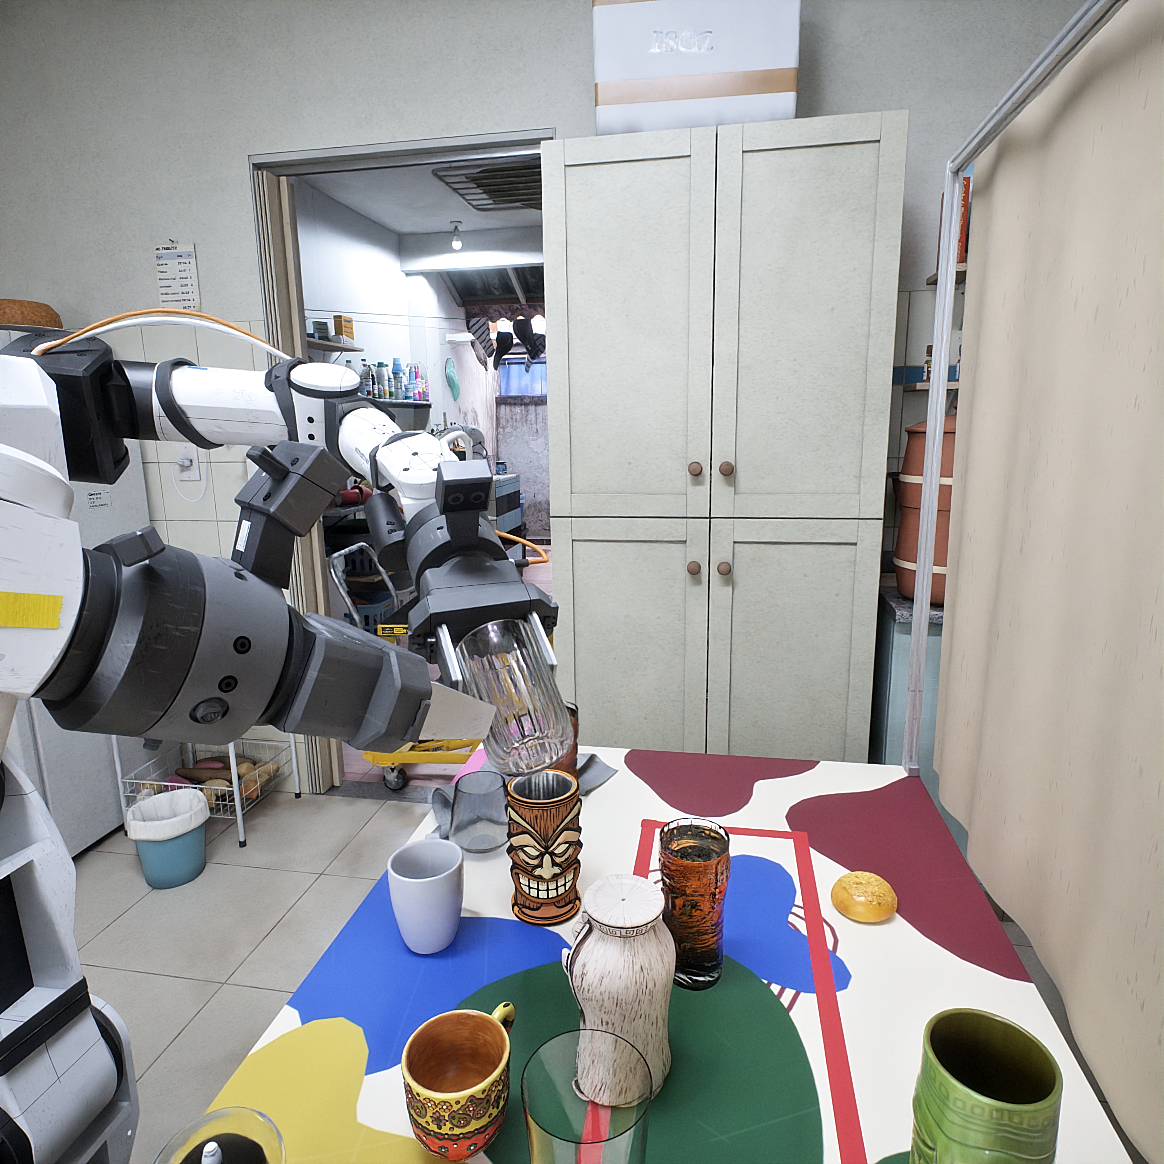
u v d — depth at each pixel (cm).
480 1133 57.4
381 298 549.6
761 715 189.7
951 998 76.1
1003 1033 51.4
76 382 78.5
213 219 235.6
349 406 88.5
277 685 36.7
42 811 79.3
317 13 217.5
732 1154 60.3
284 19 219.6
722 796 117.7
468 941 85.7
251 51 223.1
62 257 247.7
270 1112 64.7
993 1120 45.3
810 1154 60.2
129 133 235.0
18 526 28.1
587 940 62.9
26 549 28.3
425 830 109.3
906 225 200.8
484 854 102.9
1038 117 86.5
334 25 217.3
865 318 167.0
